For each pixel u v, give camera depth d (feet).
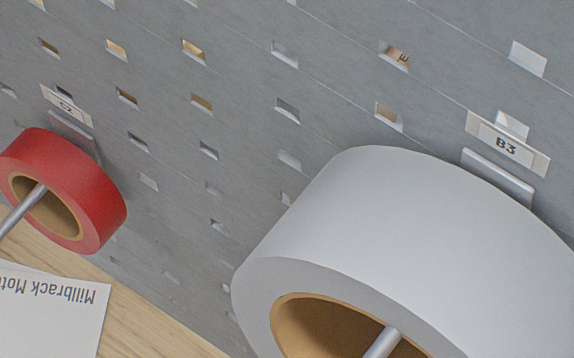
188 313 2.713
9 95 2.328
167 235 2.409
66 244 2.386
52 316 3.108
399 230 1.510
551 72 1.320
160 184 2.225
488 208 1.522
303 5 1.502
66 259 3.160
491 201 1.526
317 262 1.509
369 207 1.538
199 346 3.081
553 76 1.323
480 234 1.508
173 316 2.795
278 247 1.561
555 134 1.401
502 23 1.304
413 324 1.478
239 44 1.667
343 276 1.493
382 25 1.436
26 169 2.270
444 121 1.515
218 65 1.749
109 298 3.125
